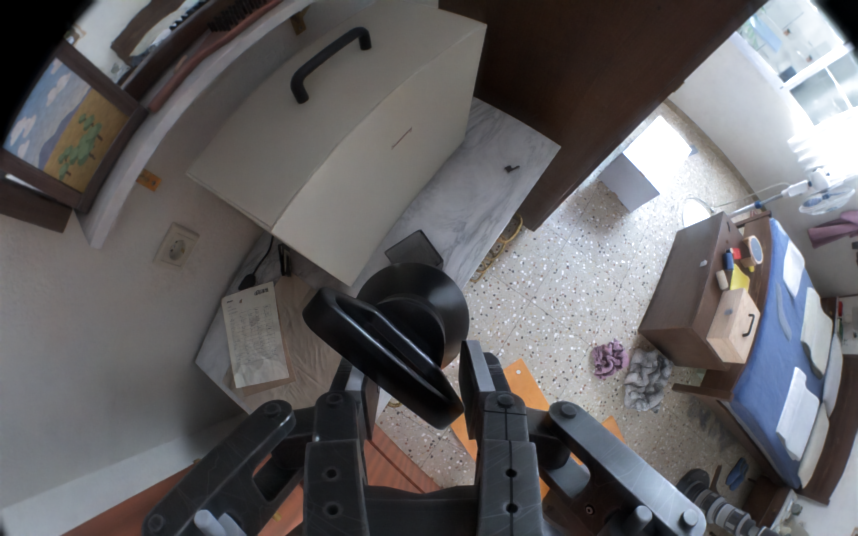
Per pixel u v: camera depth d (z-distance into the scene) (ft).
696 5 0.526
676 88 1.210
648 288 5.104
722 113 4.223
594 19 1.078
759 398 3.494
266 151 0.850
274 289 1.918
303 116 0.862
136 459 1.381
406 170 1.541
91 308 0.744
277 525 1.457
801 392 3.448
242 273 1.900
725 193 5.433
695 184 5.318
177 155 0.869
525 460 0.207
